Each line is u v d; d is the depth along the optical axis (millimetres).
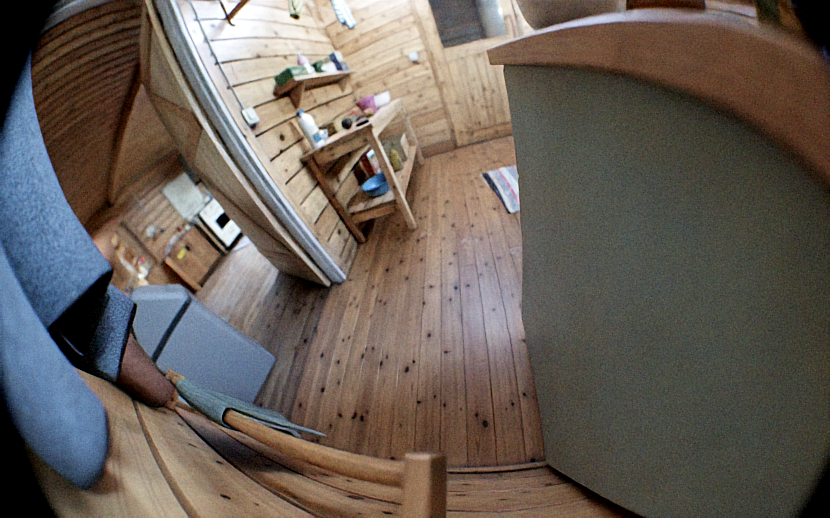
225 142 696
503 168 1673
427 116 2054
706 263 51
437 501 108
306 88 1155
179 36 295
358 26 1390
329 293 1325
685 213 60
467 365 779
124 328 99
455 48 1560
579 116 129
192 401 212
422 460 119
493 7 1773
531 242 407
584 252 183
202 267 2525
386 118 1299
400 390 787
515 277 971
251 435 170
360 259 1454
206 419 392
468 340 847
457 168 1932
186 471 88
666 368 76
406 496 103
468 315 924
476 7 2335
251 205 948
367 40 1496
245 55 650
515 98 263
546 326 383
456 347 843
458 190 1650
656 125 62
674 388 67
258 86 769
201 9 315
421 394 754
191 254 2353
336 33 1416
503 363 739
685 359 62
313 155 1075
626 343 122
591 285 178
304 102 1138
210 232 2765
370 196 1522
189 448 143
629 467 92
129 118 611
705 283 52
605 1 92
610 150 107
